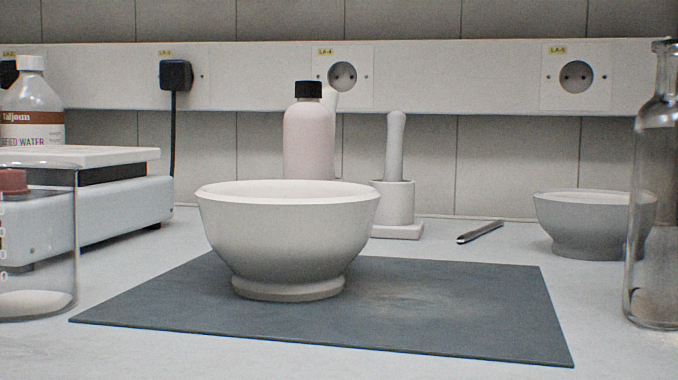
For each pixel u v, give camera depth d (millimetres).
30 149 676
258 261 439
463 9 832
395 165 733
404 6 847
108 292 483
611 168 813
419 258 616
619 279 546
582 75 785
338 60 833
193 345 375
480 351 364
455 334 392
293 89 851
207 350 367
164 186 743
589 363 356
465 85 803
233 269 466
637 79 760
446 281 519
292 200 423
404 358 360
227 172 924
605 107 771
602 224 595
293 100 852
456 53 801
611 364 355
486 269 562
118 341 380
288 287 454
